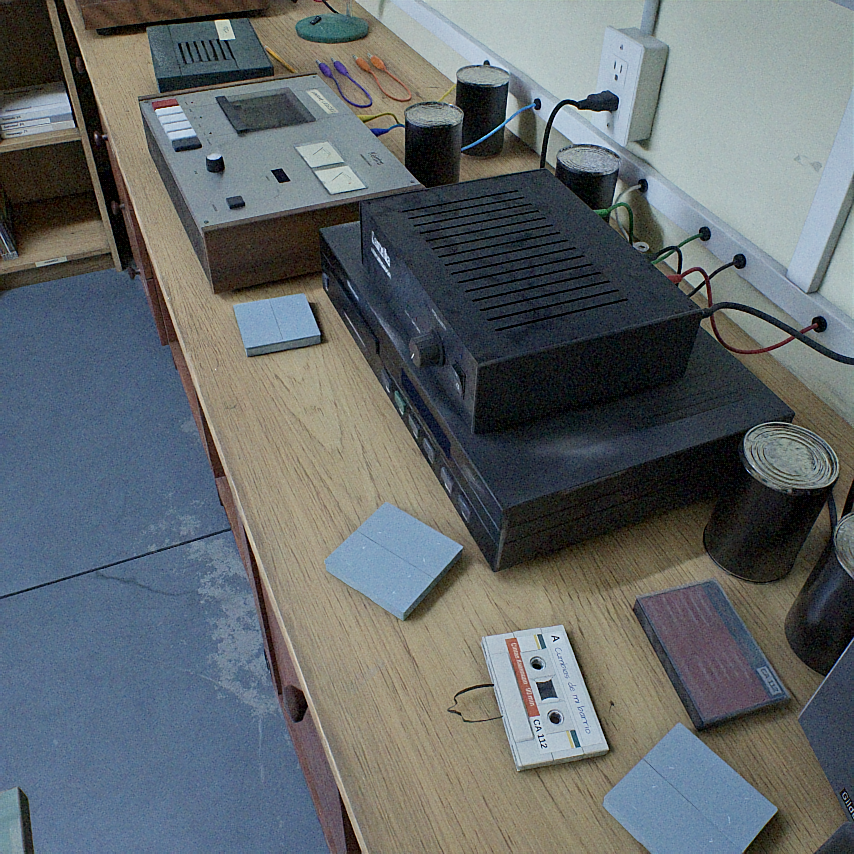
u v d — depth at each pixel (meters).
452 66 1.415
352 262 0.838
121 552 1.683
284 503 0.713
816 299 0.793
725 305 0.734
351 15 1.597
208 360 0.852
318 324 0.901
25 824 0.594
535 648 0.605
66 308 2.293
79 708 1.432
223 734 1.407
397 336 0.750
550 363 0.631
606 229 0.752
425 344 0.664
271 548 0.678
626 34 0.925
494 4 1.229
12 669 1.482
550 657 0.600
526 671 0.590
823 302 0.789
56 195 2.576
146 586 1.624
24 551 1.677
